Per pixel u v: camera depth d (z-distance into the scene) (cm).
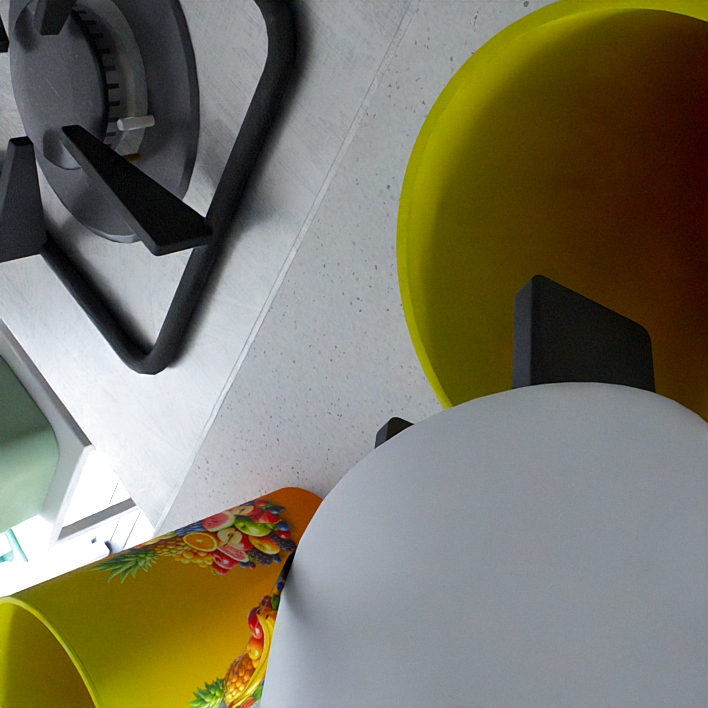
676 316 22.0
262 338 41.3
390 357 36.6
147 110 47.9
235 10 42.2
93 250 54.8
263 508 40.3
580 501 10.3
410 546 11.0
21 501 116.5
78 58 46.5
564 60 17.0
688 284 22.8
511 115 17.8
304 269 38.4
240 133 42.5
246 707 37.5
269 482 43.7
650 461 10.6
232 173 43.6
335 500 13.0
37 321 61.3
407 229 17.6
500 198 19.1
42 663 38.9
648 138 21.6
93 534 245.1
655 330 21.5
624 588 9.7
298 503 40.9
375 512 11.8
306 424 40.9
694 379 20.6
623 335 14.2
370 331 36.9
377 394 37.6
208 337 49.8
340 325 37.9
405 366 36.2
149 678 33.2
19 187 51.9
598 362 13.6
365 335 37.1
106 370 57.3
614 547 10.0
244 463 44.6
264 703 12.5
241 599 36.4
